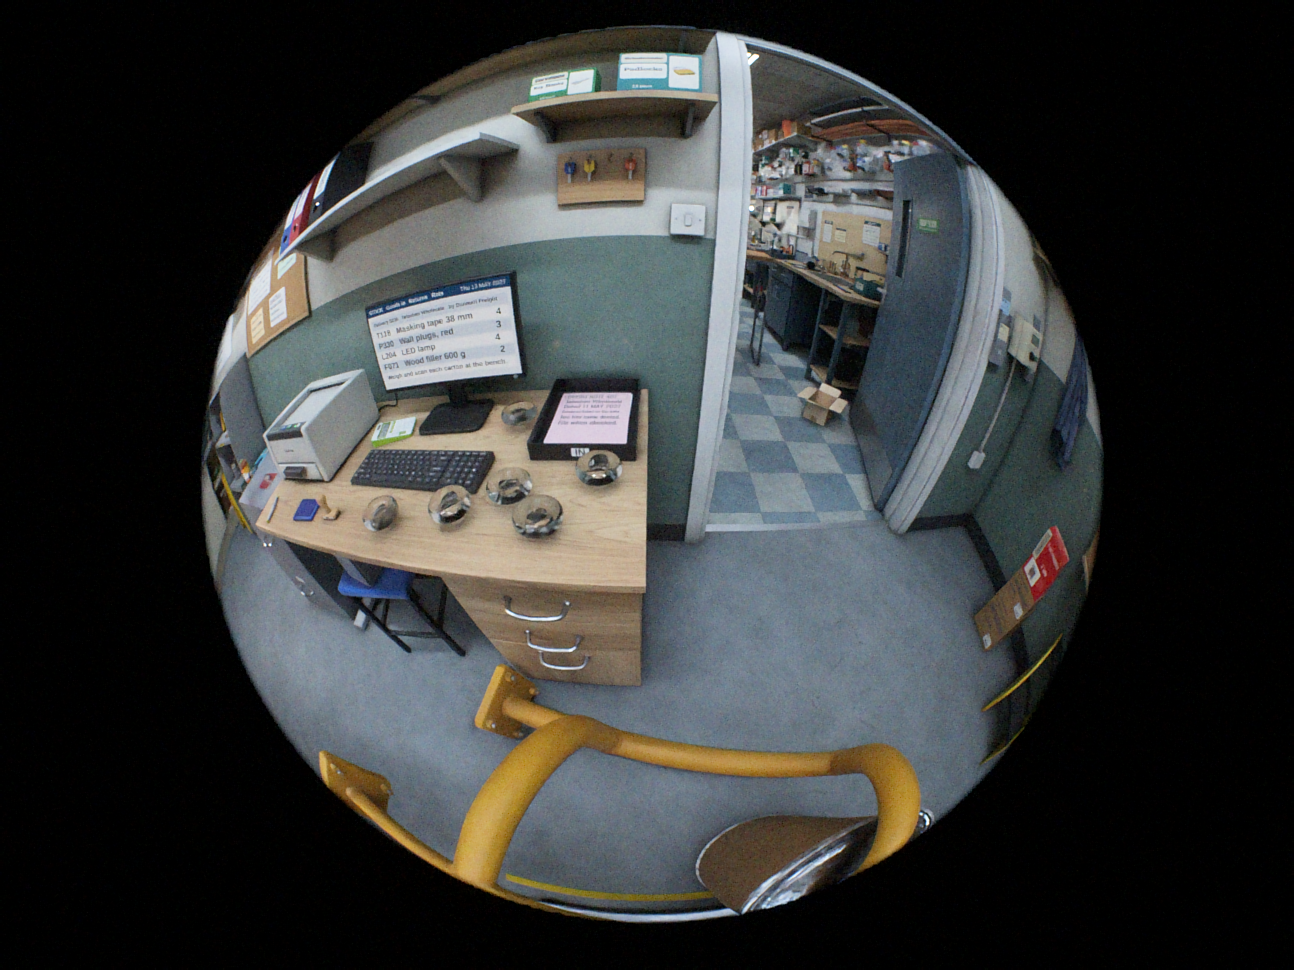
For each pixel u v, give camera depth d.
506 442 0.887
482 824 0.274
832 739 0.883
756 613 1.311
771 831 0.476
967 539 1.528
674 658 1.175
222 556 0.887
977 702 0.783
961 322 0.973
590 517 0.705
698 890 0.429
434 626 0.940
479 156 0.554
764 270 4.277
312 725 0.592
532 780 0.392
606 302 0.923
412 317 0.756
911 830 0.135
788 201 3.810
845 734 0.887
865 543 1.560
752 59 0.988
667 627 1.271
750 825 0.610
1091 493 0.428
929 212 0.948
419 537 0.640
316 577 0.912
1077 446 0.585
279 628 0.898
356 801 0.183
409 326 0.771
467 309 0.772
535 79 0.334
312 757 0.394
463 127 0.490
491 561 0.613
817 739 0.894
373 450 0.820
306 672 0.806
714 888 0.322
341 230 0.606
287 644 0.858
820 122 1.907
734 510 1.730
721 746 0.917
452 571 0.588
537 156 0.618
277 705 0.485
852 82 0.291
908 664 1.054
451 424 0.929
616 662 0.902
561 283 0.880
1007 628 0.856
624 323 0.966
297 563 0.839
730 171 0.654
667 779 0.829
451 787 0.689
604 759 0.879
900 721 0.868
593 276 0.872
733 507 1.745
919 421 1.343
